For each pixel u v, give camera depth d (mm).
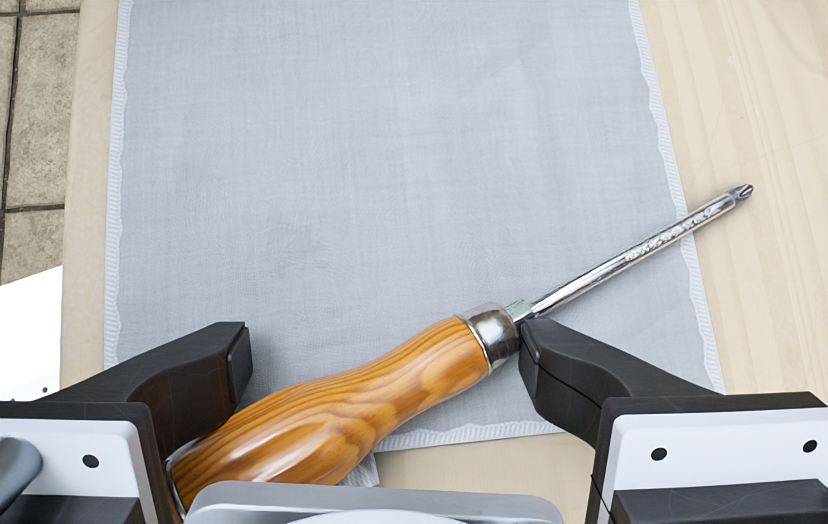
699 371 186
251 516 74
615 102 206
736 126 210
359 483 165
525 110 203
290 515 75
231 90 196
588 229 194
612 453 98
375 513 68
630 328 187
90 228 182
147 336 174
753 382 187
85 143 189
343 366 176
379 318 181
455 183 194
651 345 186
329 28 204
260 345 176
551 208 194
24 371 552
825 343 192
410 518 68
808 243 201
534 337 157
